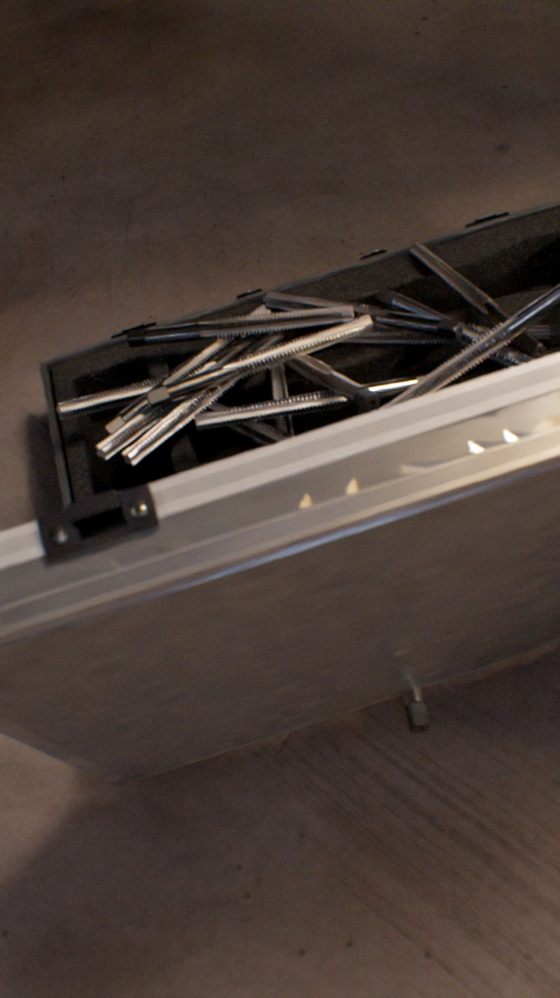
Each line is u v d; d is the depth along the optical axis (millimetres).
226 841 605
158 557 305
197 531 307
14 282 948
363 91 1033
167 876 599
